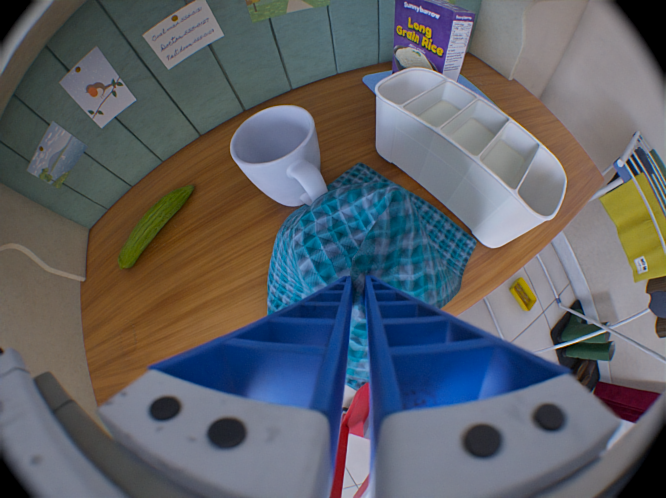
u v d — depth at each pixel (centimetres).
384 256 10.1
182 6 13.8
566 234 84.5
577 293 82.3
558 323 80.0
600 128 38.3
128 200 34.7
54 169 19.5
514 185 15.3
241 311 24.2
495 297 96.1
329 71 34.3
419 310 5.7
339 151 28.9
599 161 46.6
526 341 84.8
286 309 5.8
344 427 70.5
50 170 18.9
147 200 33.1
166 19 14.2
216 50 22.6
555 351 77.5
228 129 34.6
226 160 31.9
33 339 16.0
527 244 21.0
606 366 53.6
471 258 22.0
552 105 59.0
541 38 29.7
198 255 27.4
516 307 91.8
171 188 32.5
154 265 28.3
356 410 73.4
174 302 25.9
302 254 12.8
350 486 76.2
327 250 12.5
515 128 16.2
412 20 19.0
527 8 13.5
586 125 45.4
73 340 26.1
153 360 23.8
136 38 14.1
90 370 24.7
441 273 12.6
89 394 23.5
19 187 14.7
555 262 92.8
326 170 28.2
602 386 49.9
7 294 12.5
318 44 28.2
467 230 23.0
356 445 84.9
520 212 14.2
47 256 21.9
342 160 28.3
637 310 34.9
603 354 43.4
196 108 30.1
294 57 29.2
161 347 24.2
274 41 25.2
